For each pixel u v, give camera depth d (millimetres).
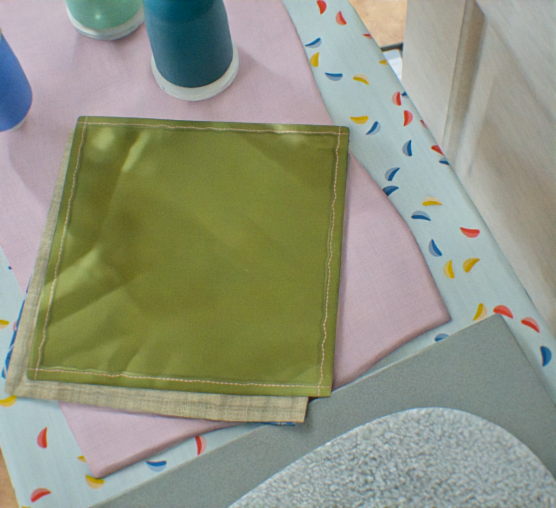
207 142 681
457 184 655
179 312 629
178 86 690
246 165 670
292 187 660
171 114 697
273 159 670
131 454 596
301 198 655
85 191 674
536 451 563
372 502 558
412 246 636
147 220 660
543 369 595
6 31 743
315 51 709
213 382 607
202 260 643
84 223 663
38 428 610
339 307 623
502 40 776
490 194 967
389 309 619
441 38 917
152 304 633
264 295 629
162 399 606
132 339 625
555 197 805
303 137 675
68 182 678
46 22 743
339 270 631
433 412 575
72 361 621
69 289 643
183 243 650
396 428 573
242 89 700
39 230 667
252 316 623
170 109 699
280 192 659
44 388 617
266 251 642
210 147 679
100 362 620
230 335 619
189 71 669
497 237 999
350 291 628
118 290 640
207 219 656
